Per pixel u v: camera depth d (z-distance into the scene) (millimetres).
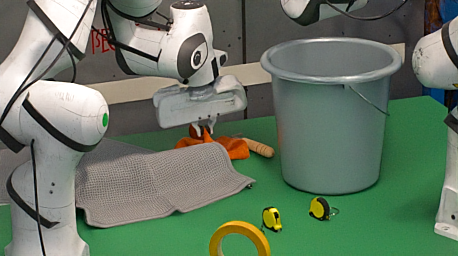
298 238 2500
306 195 2693
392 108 3181
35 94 2155
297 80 2572
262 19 3434
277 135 2730
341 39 2801
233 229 2307
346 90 2581
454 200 2488
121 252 2458
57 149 2156
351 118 2610
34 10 2212
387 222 2560
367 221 2567
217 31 3400
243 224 2305
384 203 2647
